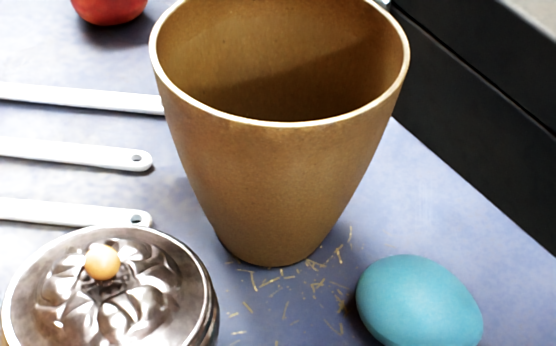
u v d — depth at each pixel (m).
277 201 0.502
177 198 0.631
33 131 0.680
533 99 0.883
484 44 0.920
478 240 0.610
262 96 0.603
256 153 0.467
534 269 0.592
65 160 0.647
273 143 0.459
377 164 0.664
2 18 0.790
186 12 0.538
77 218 0.603
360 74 0.564
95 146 0.669
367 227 0.616
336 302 0.567
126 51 0.759
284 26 0.575
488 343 0.547
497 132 0.951
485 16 0.903
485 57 0.926
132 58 0.752
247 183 0.491
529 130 0.904
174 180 0.645
